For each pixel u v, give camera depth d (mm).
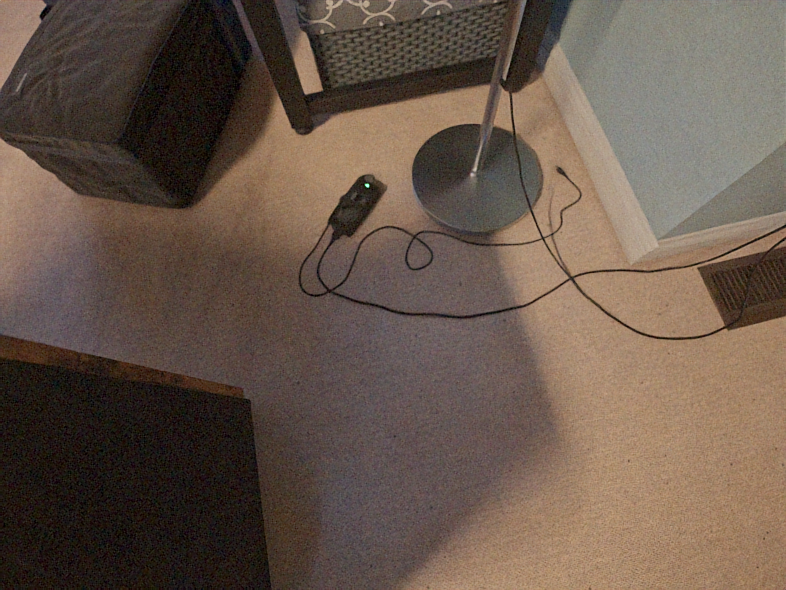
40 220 885
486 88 954
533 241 815
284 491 685
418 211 851
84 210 888
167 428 426
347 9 715
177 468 427
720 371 720
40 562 252
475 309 777
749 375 715
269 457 704
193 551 420
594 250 807
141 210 881
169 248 847
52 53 694
